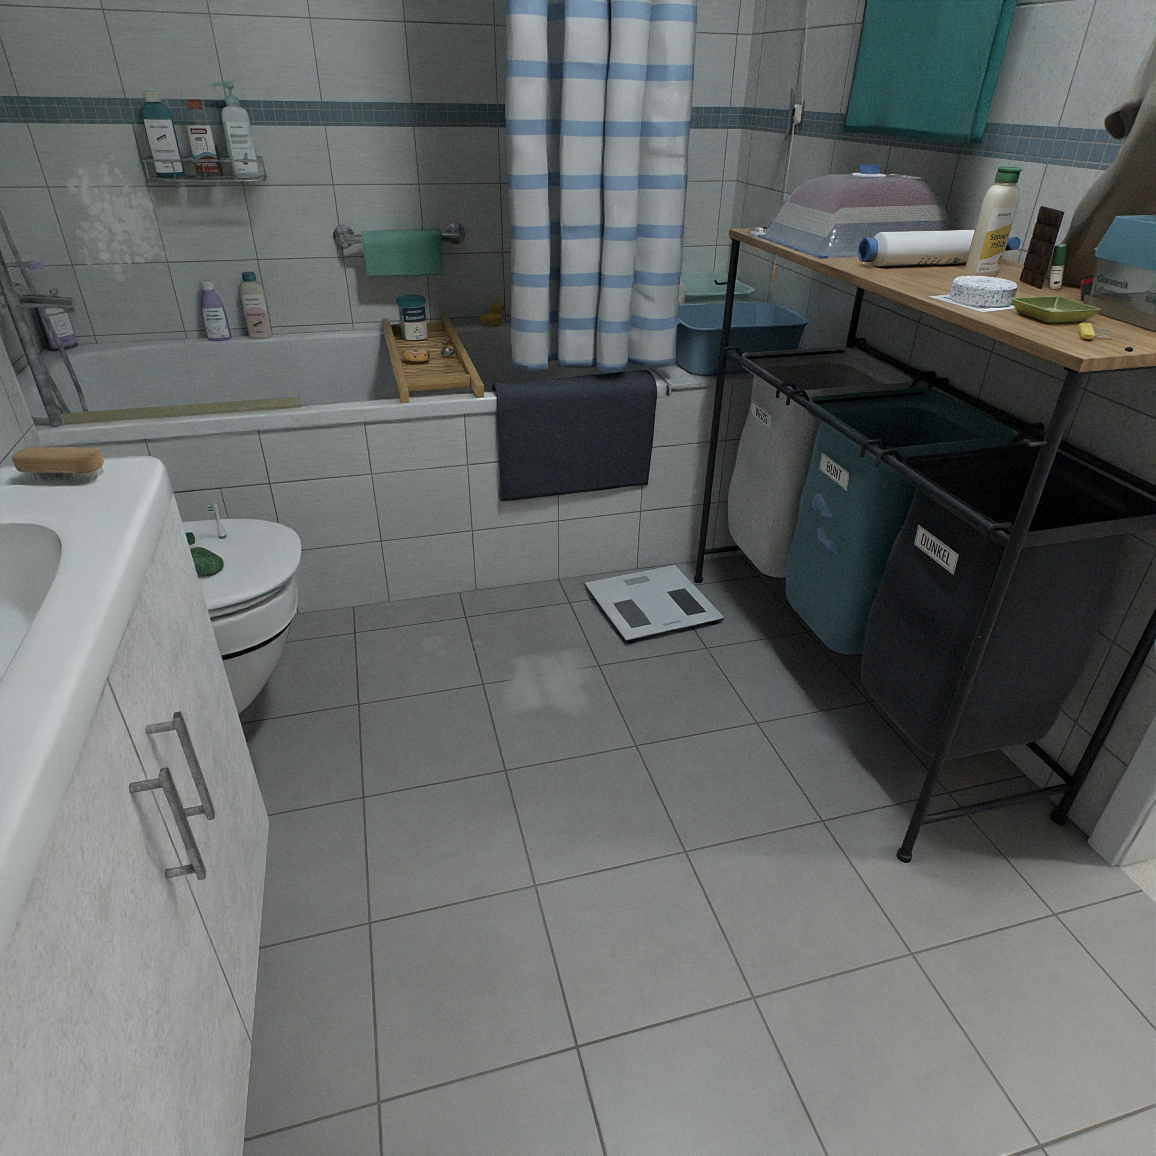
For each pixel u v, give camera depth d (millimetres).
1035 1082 1187
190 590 1073
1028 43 1477
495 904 1427
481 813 1604
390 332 2400
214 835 1028
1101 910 1439
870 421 1769
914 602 1448
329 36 2142
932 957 1355
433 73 2248
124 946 690
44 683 635
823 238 1579
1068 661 1399
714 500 2373
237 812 1171
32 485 940
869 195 1581
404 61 2216
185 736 832
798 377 2043
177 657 969
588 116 1785
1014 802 1521
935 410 1746
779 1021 1257
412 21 2174
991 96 1430
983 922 1414
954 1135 1125
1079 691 1554
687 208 2634
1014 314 1184
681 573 2363
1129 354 1010
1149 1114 1153
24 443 1699
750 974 1323
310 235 2377
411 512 2126
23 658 662
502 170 2425
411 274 2428
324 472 2003
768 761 1742
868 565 1633
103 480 955
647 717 1857
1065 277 1381
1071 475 1443
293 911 1409
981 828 1594
